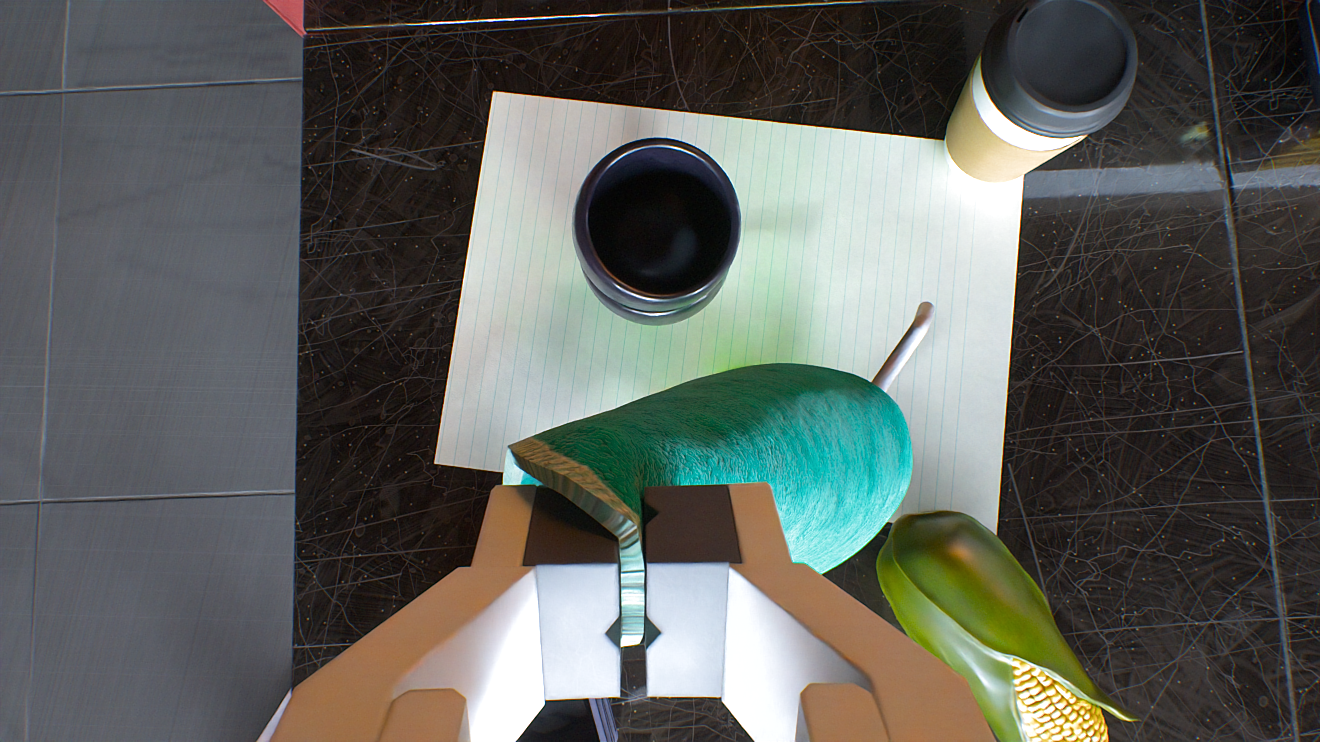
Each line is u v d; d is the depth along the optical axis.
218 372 1.207
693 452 0.120
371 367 0.463
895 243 0.463
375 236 0.472
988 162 0.421
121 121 1.261
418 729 0.063
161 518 1.183
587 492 0.087
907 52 0.478
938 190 0.466
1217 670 0.431
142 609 1.168
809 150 0.471
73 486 1.192
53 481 1.193
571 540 0.087
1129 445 0.446
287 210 1.236
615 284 0.365
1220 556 0.438
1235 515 0.440
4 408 1.210
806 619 0.075
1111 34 0.365
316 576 0.449
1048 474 0.445
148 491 1.188
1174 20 0.476
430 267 0.469
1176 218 0.461
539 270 0.466
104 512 1.186
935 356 0.454
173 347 1.214
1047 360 0.453
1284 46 0.472
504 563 0.083
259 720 1.144
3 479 1.197
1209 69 0.473
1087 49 0.364
